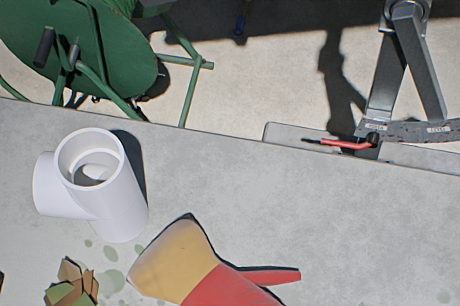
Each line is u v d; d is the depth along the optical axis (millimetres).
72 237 828
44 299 792
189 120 1976
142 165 857
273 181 846
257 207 836
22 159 862
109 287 807
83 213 746
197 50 2050
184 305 766
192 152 861
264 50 2046
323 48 2044
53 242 827
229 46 2052
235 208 836
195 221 804
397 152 1865
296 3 2096
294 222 829
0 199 846
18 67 2043
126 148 864
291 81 2011
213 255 788
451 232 821
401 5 1170
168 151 862
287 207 835
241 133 1960
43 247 825
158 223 832
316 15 2081
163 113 1985
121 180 702
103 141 723
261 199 839
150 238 826
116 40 1500
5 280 813
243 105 1988
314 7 2090
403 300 796
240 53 2044
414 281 803
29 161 861
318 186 843
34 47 1592
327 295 800
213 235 826
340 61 2029
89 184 795
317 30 2064
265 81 2012
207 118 1977
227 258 816
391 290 800
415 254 813
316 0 2098
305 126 1963
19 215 838
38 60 1381
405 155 1862
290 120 1970
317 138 1883
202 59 1999
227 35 2065
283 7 2092
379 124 1476
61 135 872
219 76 2020
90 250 822
